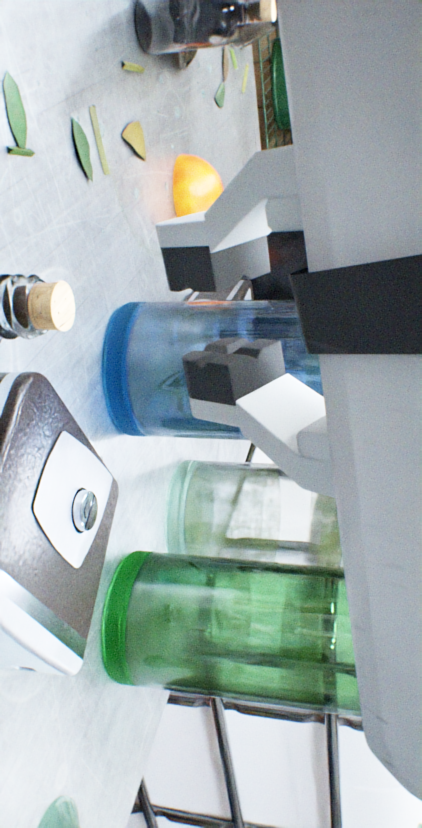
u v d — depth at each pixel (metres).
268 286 0.728
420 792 0.144
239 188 0.127
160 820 1.622
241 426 0.153
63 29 0.414
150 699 0.594
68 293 0.216
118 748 0.529
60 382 0.423
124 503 0.526
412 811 1.401
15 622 0.274
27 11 0.375
